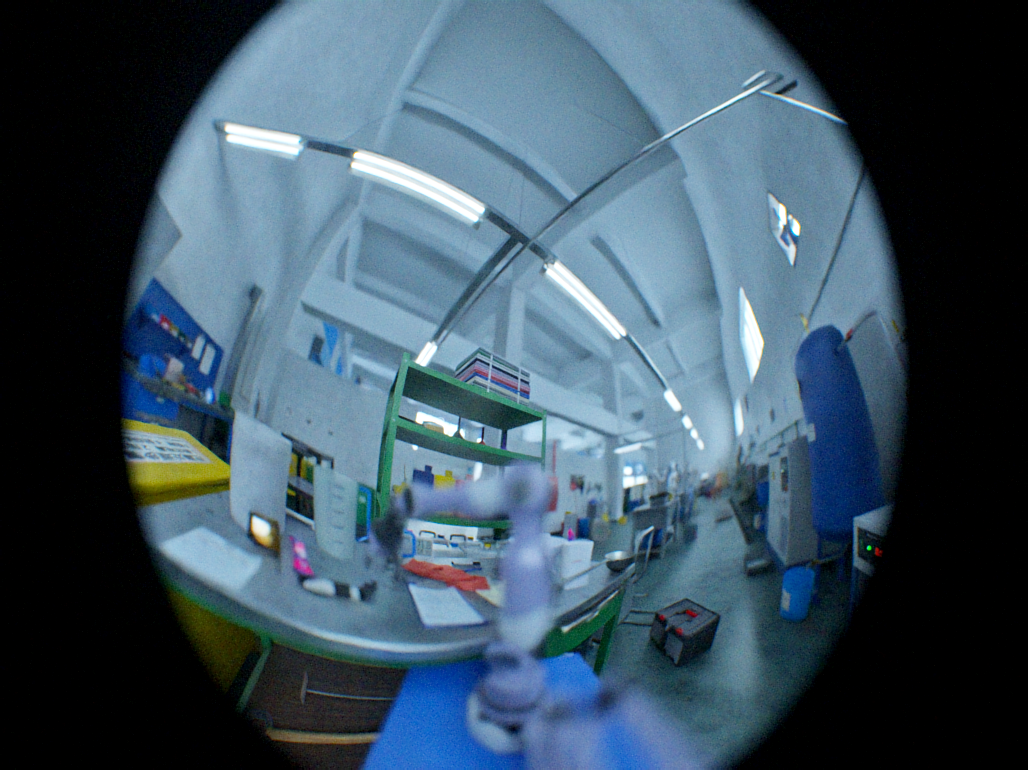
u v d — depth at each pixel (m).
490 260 1.780
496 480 0.277
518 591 0.201
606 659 0.464
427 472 0.997
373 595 0.298
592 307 2.072
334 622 0.132
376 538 0.307
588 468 7.990
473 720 0.082
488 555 1.038
